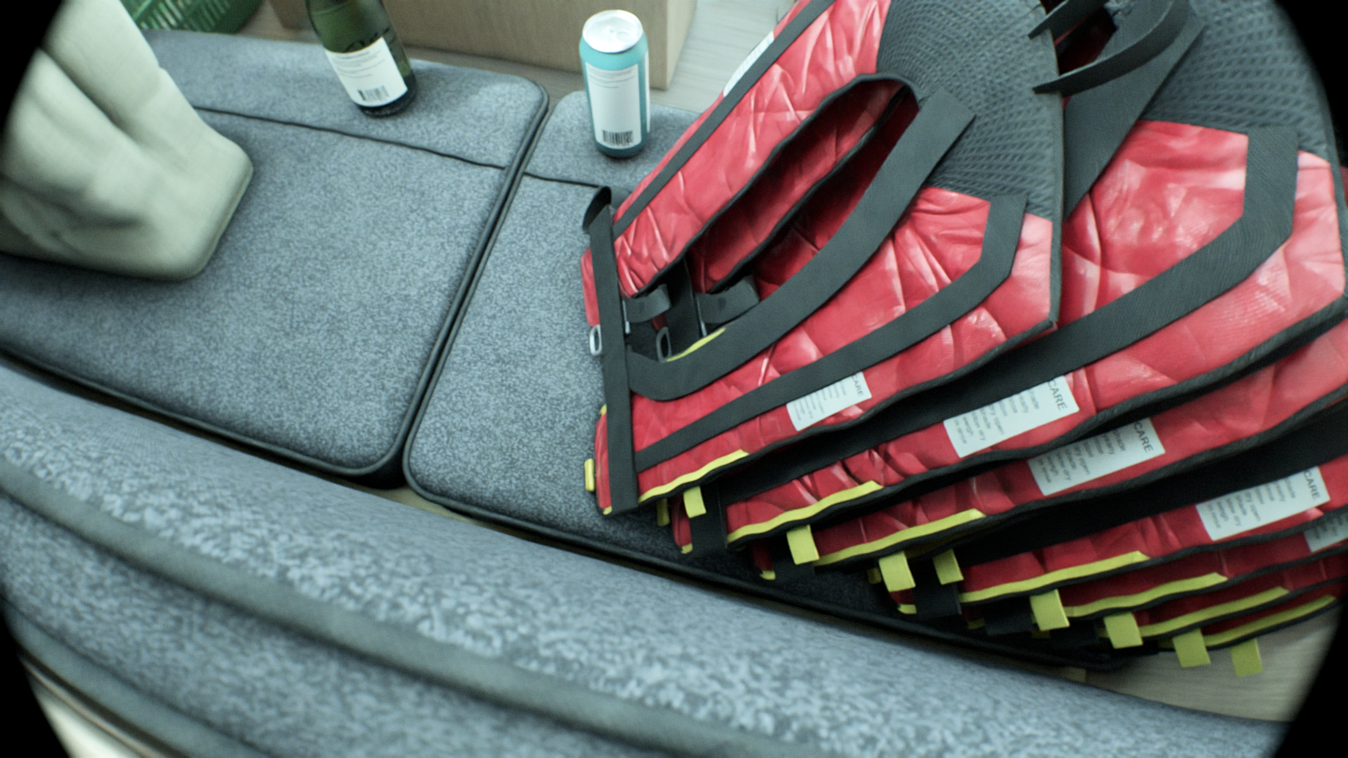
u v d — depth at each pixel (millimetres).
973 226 281
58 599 130
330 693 127
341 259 639
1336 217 178
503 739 125
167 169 571
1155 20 235
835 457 376
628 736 124
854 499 367
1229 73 210
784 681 150
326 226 652
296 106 720
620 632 155
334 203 663
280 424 586
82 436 180
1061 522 369
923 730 139
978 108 286
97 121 470
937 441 320
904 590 499
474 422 585
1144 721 182
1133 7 248
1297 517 249
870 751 131
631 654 146
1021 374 280
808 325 361
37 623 128
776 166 462
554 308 624
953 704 157
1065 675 602
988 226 273
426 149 698
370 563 156
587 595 187
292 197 665
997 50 280
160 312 617
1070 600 409
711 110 476
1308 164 185
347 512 228
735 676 146
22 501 139
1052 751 138
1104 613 384
